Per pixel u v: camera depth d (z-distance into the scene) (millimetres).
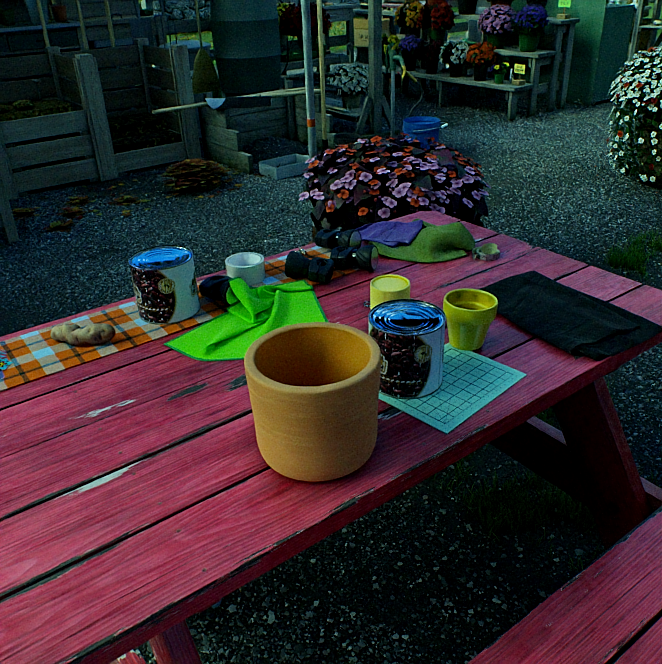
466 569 1741
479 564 1754
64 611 814
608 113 6490
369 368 945
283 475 1018
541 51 6339
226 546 898
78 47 6791
